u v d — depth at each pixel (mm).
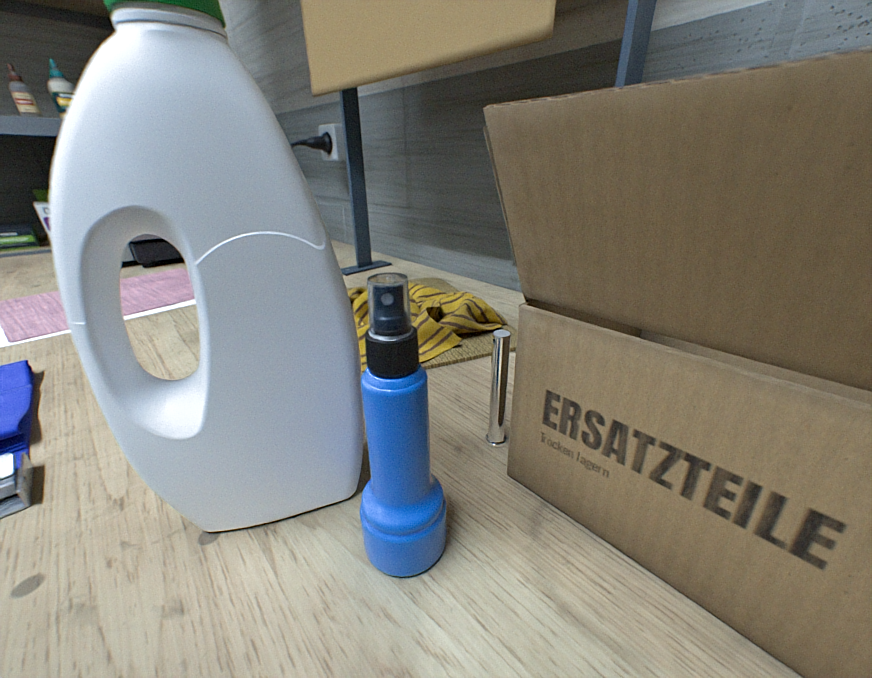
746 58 349
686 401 162
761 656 169
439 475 263
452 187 651
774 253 116
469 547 215
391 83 689
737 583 169
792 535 149
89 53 1461
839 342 119
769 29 335
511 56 509
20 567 213
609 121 124
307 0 514
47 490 261
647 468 184
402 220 775
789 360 133
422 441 181
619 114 121
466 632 177
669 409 168
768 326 130
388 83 694
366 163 811
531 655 169
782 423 140
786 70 92
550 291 191
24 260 852
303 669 167
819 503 140
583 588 194
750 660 168
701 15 364
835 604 146
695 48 372
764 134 101
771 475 148
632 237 143
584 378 195
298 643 175
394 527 187
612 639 174
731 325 138
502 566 205
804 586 151
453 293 548
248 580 201
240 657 171
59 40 1409
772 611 162
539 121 140
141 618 187
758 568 161
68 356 436
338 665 167
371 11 432
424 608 187
